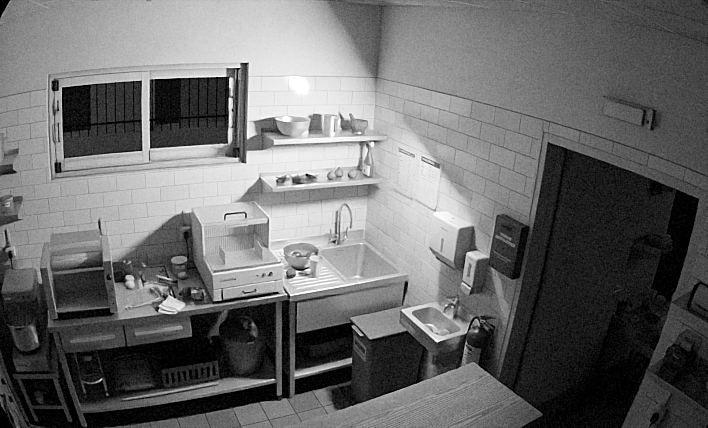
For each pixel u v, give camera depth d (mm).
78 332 2669
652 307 3617
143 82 3120
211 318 3843
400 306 3795
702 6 799
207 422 3242
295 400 3580
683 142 1773
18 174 2797
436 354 2959
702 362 1681
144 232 3380
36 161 2846
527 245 2670
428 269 3505
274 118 3577
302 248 3799
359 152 3994
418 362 3601
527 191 2631
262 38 3344
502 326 2887
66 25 2664
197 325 3803
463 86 2998
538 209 2597
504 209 2800
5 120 2630
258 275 3145
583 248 2912
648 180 3315
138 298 3008
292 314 3361
